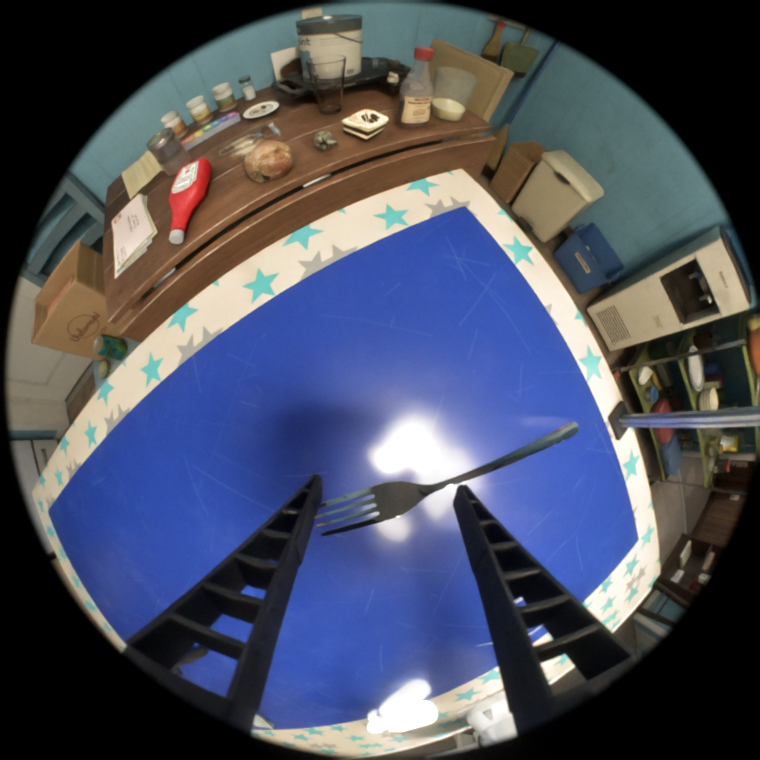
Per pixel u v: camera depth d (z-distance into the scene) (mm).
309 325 376
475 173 598
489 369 385
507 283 408
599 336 1212
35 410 639
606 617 333
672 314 696
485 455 369
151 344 355
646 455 1148
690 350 674
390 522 348
